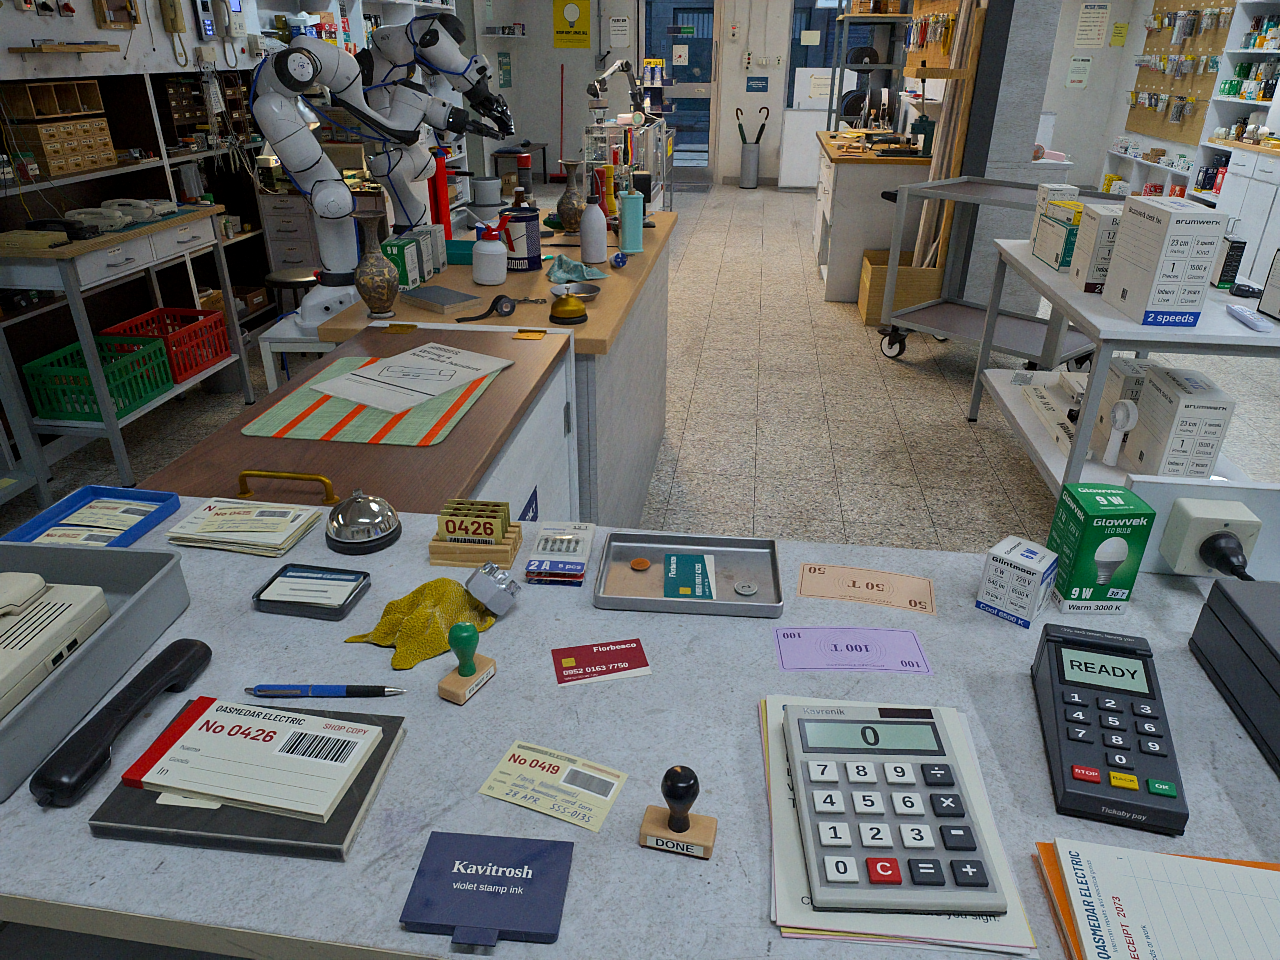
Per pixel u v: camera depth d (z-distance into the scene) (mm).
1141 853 578
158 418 3693
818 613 862
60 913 571
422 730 712
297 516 1000
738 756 687
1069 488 854
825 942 543
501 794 649
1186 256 2235
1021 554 840
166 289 4015
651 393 2993
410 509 1095
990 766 677
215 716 690
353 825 606
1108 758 639
